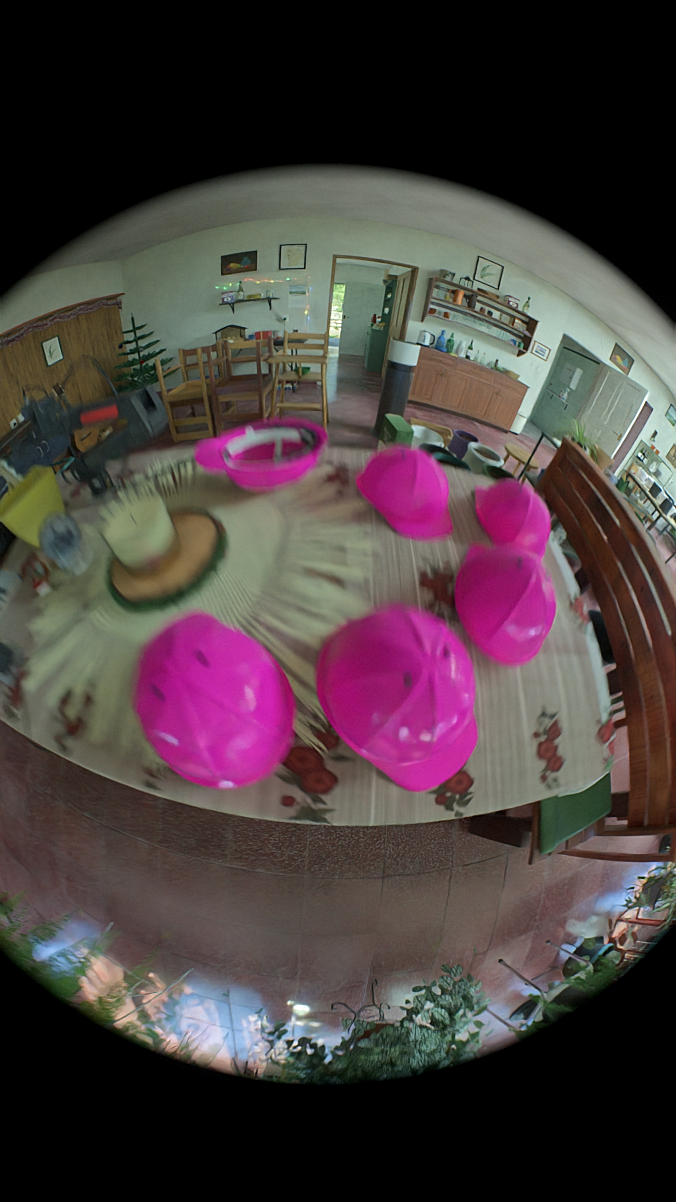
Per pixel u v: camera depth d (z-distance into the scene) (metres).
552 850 0.466
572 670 0.431
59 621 0.406
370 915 0.712
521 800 0.317
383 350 3.296
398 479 0.510
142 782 0.305
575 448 0.807
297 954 0.595
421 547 0.537
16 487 0.408
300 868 0.813
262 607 0.451
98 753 0.314
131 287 1.127
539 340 1.655
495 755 0.357
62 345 1.032
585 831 0.500
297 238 0.985
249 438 0.546
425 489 0.507
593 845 0.751
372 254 1.185
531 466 1.533
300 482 0.608
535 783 0.330
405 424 1.535
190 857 0.785
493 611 0.402
